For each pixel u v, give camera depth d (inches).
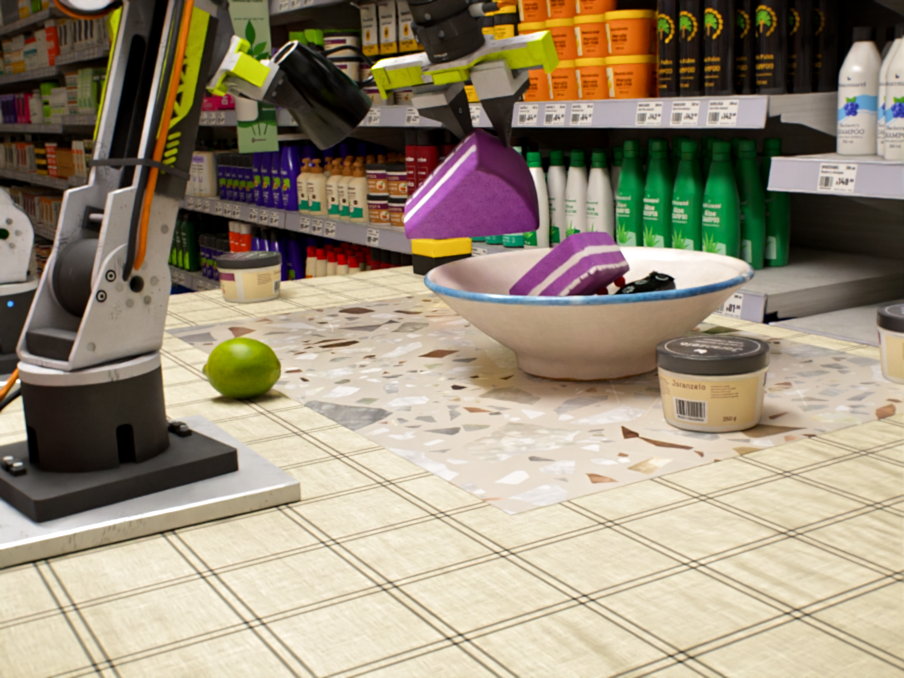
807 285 66.87
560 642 22.11
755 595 23.81
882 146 60.41
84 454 29.73
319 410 39.29
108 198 29.98
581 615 23.21
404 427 36.87
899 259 75.19
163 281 31.13
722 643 21.82
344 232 110.97
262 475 30.88
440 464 33.01
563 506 29.36
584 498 29.88
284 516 29.42
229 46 47.02
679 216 74.05
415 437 35.73
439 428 36.60
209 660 21.93
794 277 69.80
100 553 27.44
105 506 28.94
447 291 40.35
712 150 71.30
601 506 29.26
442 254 67.00
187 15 30.41
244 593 24.88
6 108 261.28
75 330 31.98
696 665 21.03
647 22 73.54
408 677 21.00
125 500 29.30
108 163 31.24
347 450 34.77
